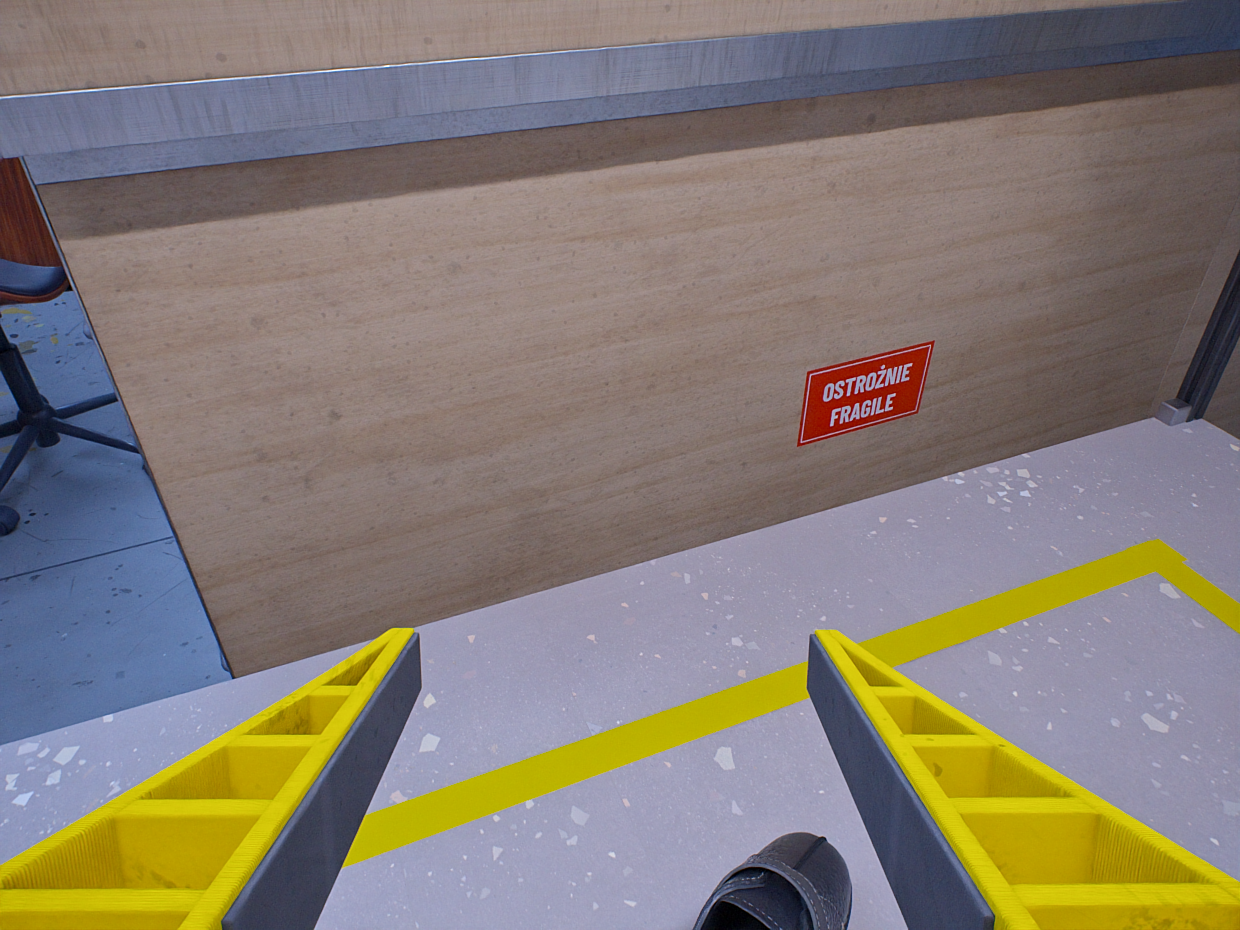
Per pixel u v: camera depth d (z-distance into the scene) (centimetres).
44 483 203.0
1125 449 75.2
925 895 9.6
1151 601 60.1
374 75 49.5
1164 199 94.6
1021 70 76.4
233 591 70.8
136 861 9.6
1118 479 71.6
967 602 59.9
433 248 62.5
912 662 55.5
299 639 76.4
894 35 62.6
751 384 83.1
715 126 66.8
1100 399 110.6
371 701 12.5
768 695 53.2
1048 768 10.7
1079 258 93.8
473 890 43.2
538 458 76.9
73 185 51.1
